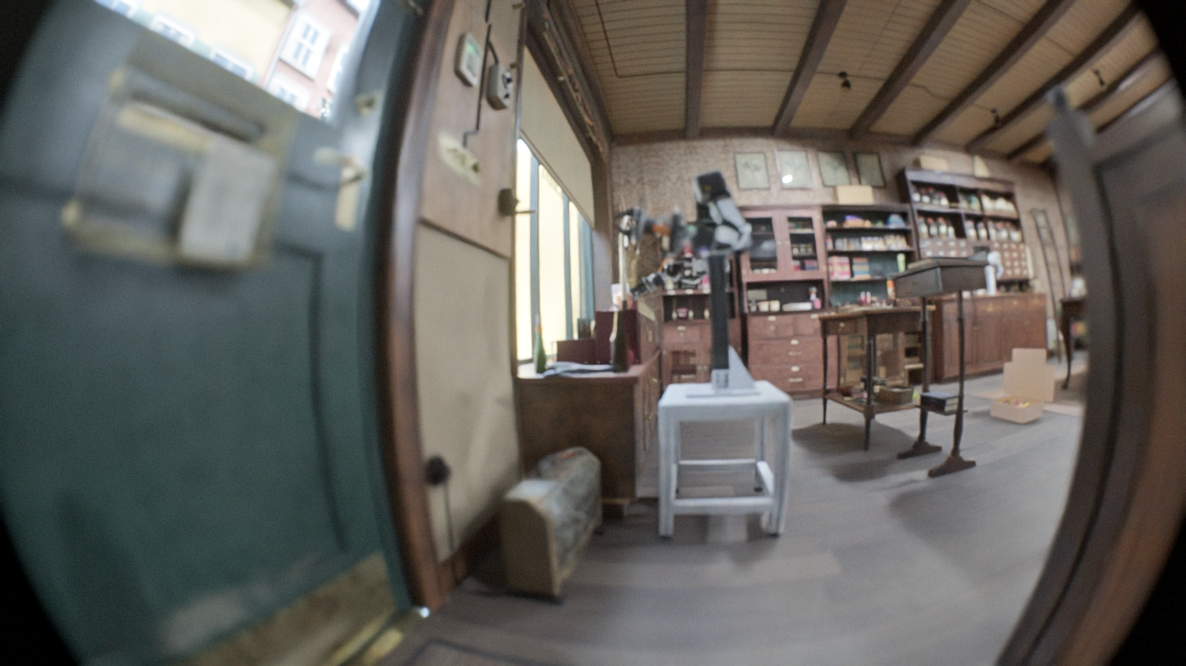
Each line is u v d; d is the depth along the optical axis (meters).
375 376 0.744
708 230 1.114
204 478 0.321
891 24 1.776
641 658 0.575
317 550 0.506
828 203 3.407
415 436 0.771
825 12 1.790
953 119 2.566
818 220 3.392
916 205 3.206
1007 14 1.012
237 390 0.414
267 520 0.415
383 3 0.666
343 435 0.630
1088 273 0.219
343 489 0.601
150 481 0.226
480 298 1.176
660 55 2.680
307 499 0.513
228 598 0.283
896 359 3.149
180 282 0.322
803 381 3.217
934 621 0.410
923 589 0.533
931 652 0.329
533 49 2.070
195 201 0.302
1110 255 0.166
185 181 0.310
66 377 0.121
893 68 2.284
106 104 0.136
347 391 0.658
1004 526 0.578
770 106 3.316
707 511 1.082
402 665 0.492
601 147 3.356
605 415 1.332
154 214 0.266
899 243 3.340
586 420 1.344
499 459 1.222
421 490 0.761
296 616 0.388
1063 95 0.192
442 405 0.931
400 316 0.769
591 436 1.337
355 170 0.621
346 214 0.664
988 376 2.652
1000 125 2.215
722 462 1.468
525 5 1.490
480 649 0.591
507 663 0.551
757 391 1.189
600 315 1.816
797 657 0.486
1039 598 0.172
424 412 0.851
